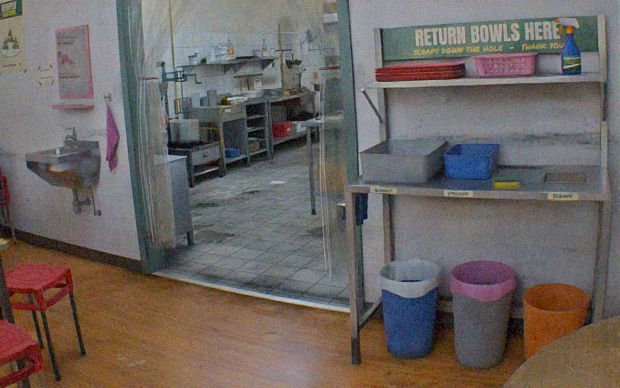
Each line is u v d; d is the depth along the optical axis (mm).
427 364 2204
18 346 1618
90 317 2844
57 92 3812
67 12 3674
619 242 2090
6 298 1914
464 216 2444
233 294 3140
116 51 3451
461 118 2411
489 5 2295
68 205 3889
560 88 2177
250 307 2949
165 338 2605
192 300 3073
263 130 7492
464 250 2456
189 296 3132
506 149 2320
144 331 2683
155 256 3565
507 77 2048
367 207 2530
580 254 2182
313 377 2192
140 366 2323
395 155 2146
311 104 8963
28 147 4084
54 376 2199
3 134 4266
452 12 2382
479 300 2057
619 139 2065
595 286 2115
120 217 3599
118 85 3471
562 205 2212
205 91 7282
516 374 877
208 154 6316
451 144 2446
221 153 6500
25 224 4244
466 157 2102
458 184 2055
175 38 6775
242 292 3159
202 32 7235
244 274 3450
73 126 3753
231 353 2440
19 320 2767
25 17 3947
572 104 2157
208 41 7354
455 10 2374
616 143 2073
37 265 2413
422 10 2450
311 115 9438
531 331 1985
